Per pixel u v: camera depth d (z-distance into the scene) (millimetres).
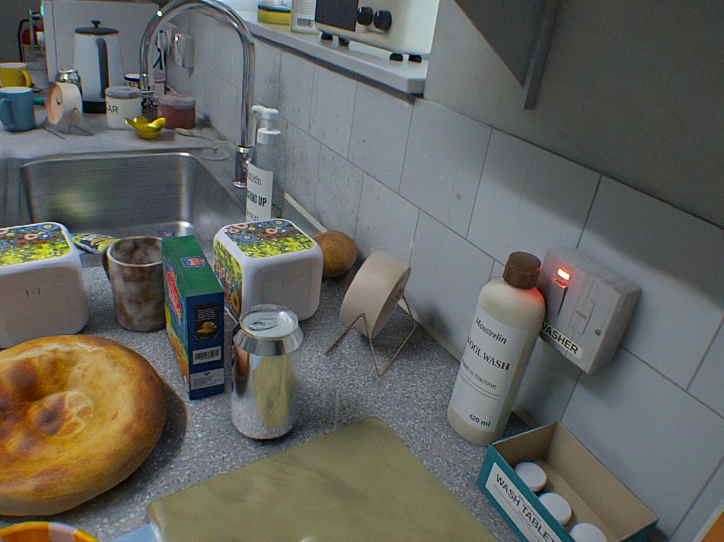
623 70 455
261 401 497
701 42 394
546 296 513
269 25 1079
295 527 438
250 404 501
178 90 1767
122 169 1198
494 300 495
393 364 666
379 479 502
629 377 487
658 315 454
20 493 392
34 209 1115
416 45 802
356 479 499
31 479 401
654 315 457
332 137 905
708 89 396
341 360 659
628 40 446
